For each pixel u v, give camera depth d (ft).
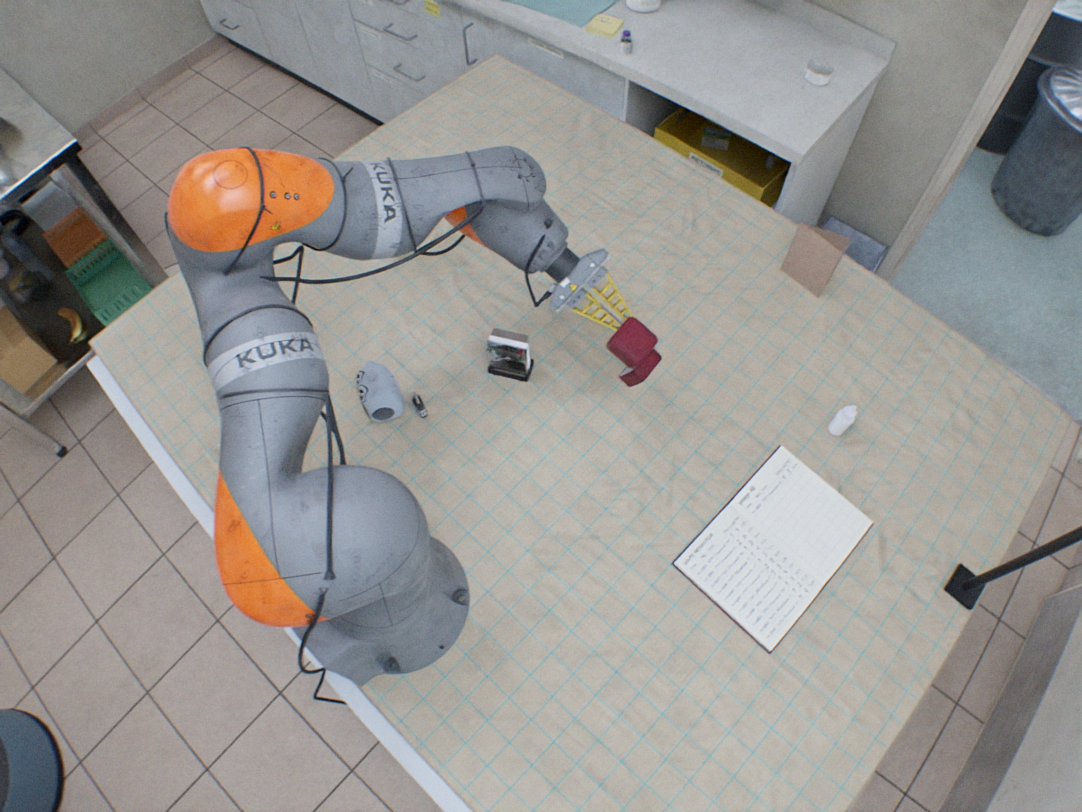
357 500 2.291
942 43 4.608
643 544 3.620
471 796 3.056
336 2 7.136
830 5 5.048
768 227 4.646
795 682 3.243
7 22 7.469
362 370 3.799
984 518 3.588
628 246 4.594
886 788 5.105
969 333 7.202
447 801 3.056
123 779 5.311
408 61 7.109
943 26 4.500
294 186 2.403
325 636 2.961
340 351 4.274
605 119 5.235
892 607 3.389
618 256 4.555
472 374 4.157
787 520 3.602
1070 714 4.148
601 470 3.831
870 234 6.542
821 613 3.399
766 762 3.070
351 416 4.050
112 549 6.352
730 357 4.151
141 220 8.522
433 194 2.814
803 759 3.064
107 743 5.459
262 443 2.282
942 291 7.489
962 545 3.523
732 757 3.092
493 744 3.169
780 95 4.803
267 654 5.852
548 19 5.353
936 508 3.634
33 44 7.948
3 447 6.952
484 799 3.048
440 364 4.199
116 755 5.410
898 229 6.243
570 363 4.169
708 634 3.381
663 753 3.119
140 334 4.417
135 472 6.751
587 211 4.760
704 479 3.781
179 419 4.085
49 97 8.623
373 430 4.001
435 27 6.341
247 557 2.206
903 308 4.290
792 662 3.290
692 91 4.833
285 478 2.339
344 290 4.506
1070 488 6.265
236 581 2.230
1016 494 3.644
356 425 4.020
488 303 4.406
